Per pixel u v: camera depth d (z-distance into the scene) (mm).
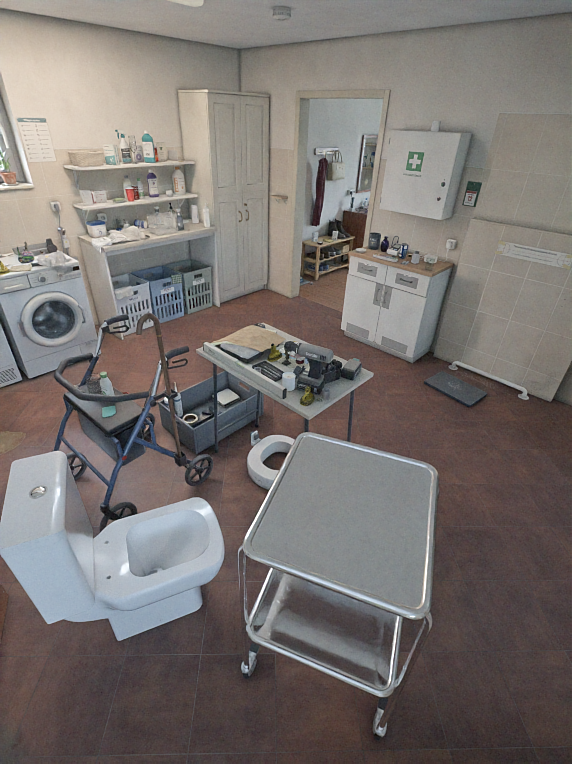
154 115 3687
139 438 1917
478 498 2335
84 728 1414
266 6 2439
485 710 1491
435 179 3022
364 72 3272
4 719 1428
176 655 1613
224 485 2361
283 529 1083
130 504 2027
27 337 3070
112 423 1866
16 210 3215
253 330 2274
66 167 3291
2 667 1561
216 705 1480
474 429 2862
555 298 2884
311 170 4937
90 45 3137
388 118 3278
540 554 2041
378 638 1272
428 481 1243
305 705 1488
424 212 3171
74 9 2673
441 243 3364
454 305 3418
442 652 1650
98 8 2626
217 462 2516
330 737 1413
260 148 4140
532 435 2825
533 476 2495
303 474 1252
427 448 2681
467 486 2410
